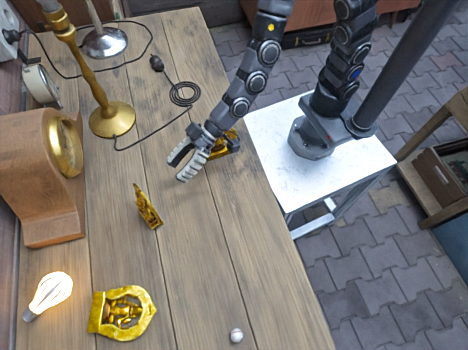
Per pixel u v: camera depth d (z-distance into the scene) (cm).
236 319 59.0
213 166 75.9
